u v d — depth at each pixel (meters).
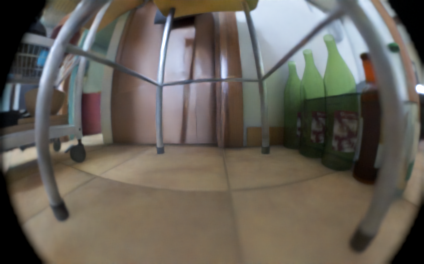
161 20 0.326
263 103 0.293
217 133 0.418
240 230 0.089
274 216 0.100
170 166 0.248
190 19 0.385
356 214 0.053
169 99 0.429
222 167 0.245
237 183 0.179
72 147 0.181
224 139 0.407
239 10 0.266
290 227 0.080
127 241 0.060
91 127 0.844
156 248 0.063
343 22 0.280
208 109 0.434
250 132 0.408
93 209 0.080
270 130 0.407
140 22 0.375
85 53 0.070
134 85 0.429
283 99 0.400
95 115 0.878
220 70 0.388
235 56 0.365
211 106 0.433
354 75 0.367
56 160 0.164
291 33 0.355
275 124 0.412
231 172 0.220
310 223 0.076
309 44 0.359
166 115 0.437
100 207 0.089
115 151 0.344
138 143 0.491
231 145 0.407
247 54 0.377
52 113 0.123
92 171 0.172
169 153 0.347
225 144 0.409
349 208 0.068
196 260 0.057
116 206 0.101
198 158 0.304
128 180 0.170
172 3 0.215
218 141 0.422
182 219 0.104
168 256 0.058
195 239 0.079
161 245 0.067
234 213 0.115
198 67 0.412
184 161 0.282
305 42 0.093
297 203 0.112
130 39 0.390
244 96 0.400
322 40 0.350
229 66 0.371
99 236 0.051
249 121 0.411
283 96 0.398
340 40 0.336
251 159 0.285
